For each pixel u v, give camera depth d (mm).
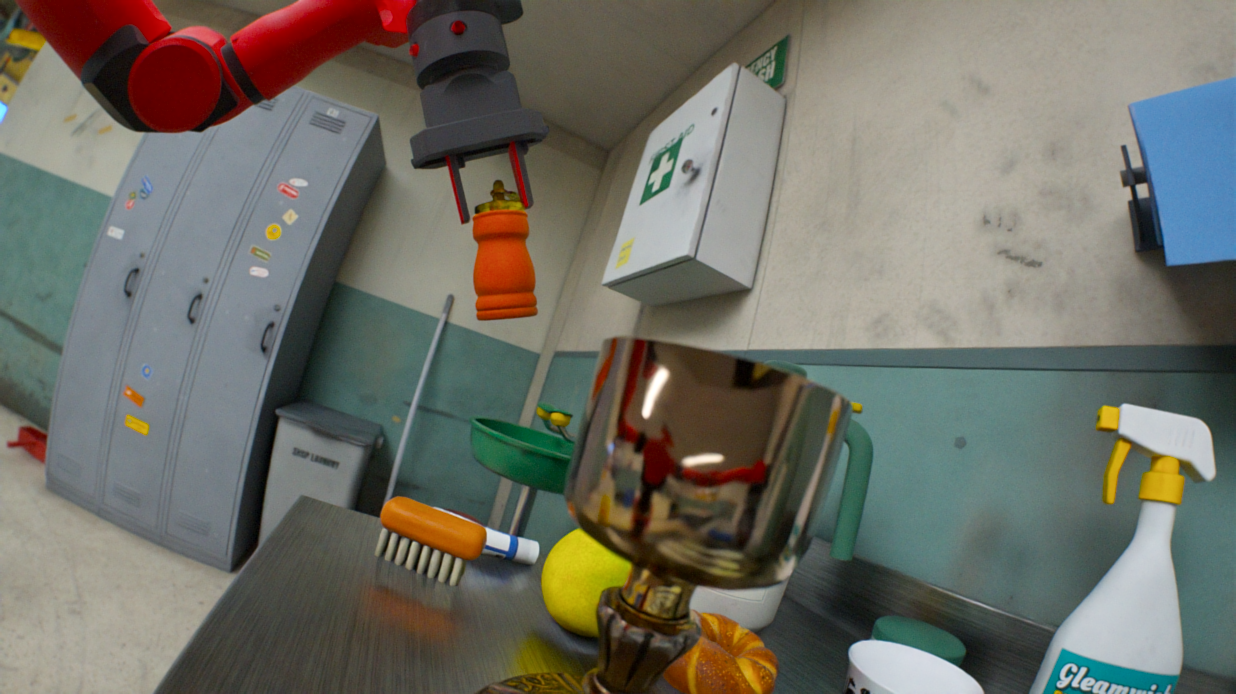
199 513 1136
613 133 2093
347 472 1407
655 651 143
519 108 344
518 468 714
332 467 1387
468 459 1970
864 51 670
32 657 352
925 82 523
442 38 300
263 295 1260
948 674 182
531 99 1981
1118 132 243
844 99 702
